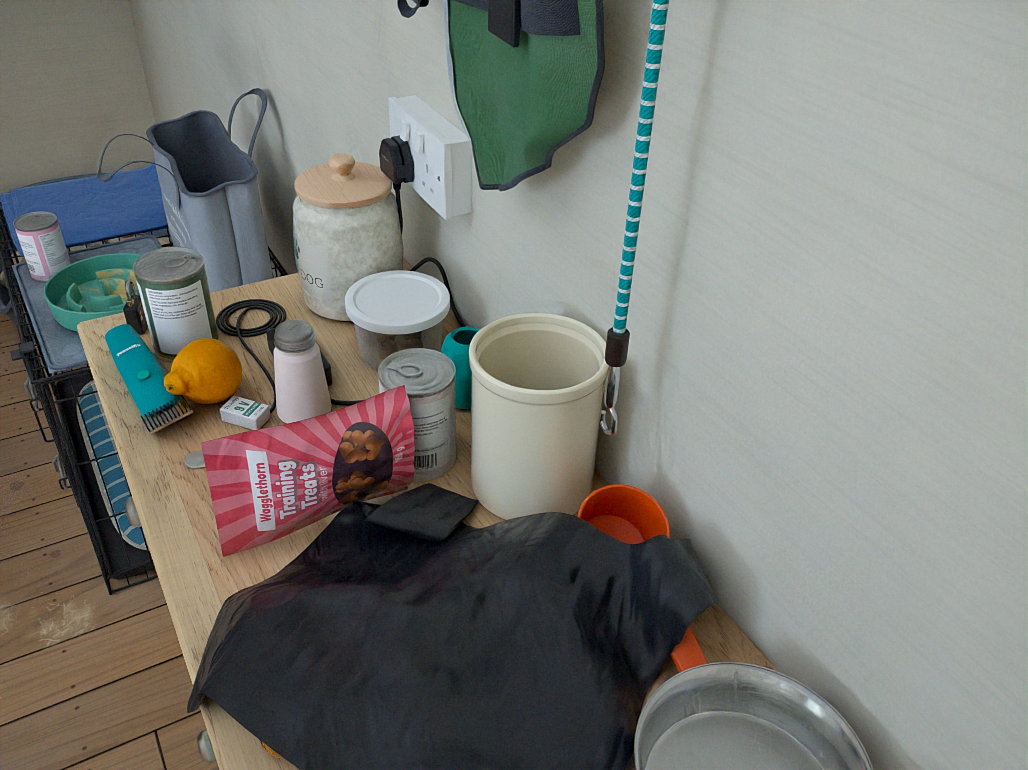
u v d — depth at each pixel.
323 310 1.110
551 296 0.911
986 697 0.561
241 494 0.784
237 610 0.720
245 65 1.735
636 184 0.637
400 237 1.105
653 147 0.699
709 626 0.773
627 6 0.681
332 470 0.794
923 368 0.533
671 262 0.719
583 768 0.645
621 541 0.755
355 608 0.716
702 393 0.731
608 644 0.722
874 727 0.660
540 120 0.711
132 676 1.695
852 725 0.681
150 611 1.811
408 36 1.042
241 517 0.800
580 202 0.814
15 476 2.101
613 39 0.707
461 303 1.122
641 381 0.806
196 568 0.806
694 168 0.664
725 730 0.690
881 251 0.537
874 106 0.514
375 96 1.185
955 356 0.512
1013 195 0.457
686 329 0.726
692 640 0.729
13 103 2.745
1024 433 0.488
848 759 0.642
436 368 0.874
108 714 1.633
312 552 0.821
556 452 0.804
